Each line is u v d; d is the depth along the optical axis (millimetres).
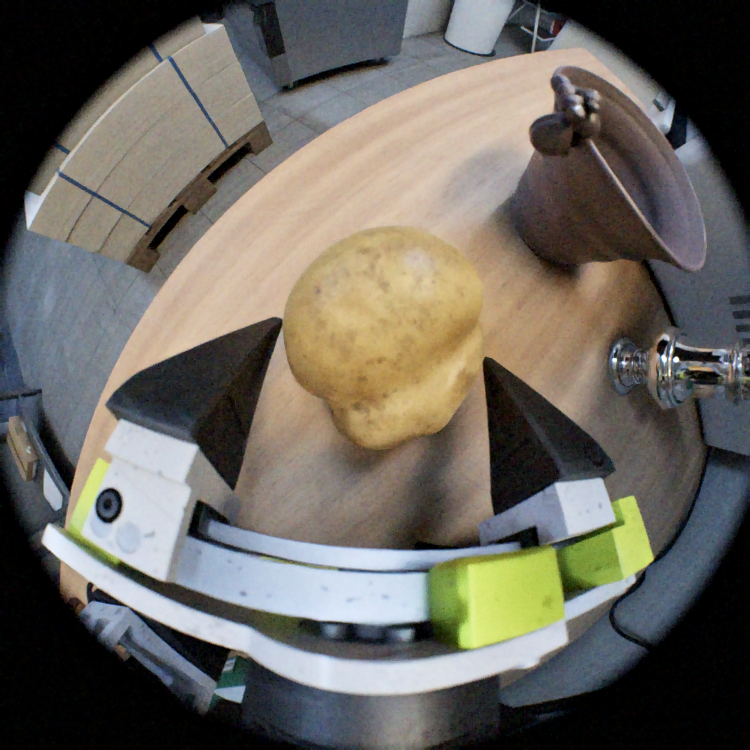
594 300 138
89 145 244
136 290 806
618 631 121
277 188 122
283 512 129
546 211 94
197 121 482
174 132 451
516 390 82
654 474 152
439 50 843
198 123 492
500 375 90
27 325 711
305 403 128
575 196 71
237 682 129
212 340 67
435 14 666
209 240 120
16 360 699
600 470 52
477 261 131
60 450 775
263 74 786
